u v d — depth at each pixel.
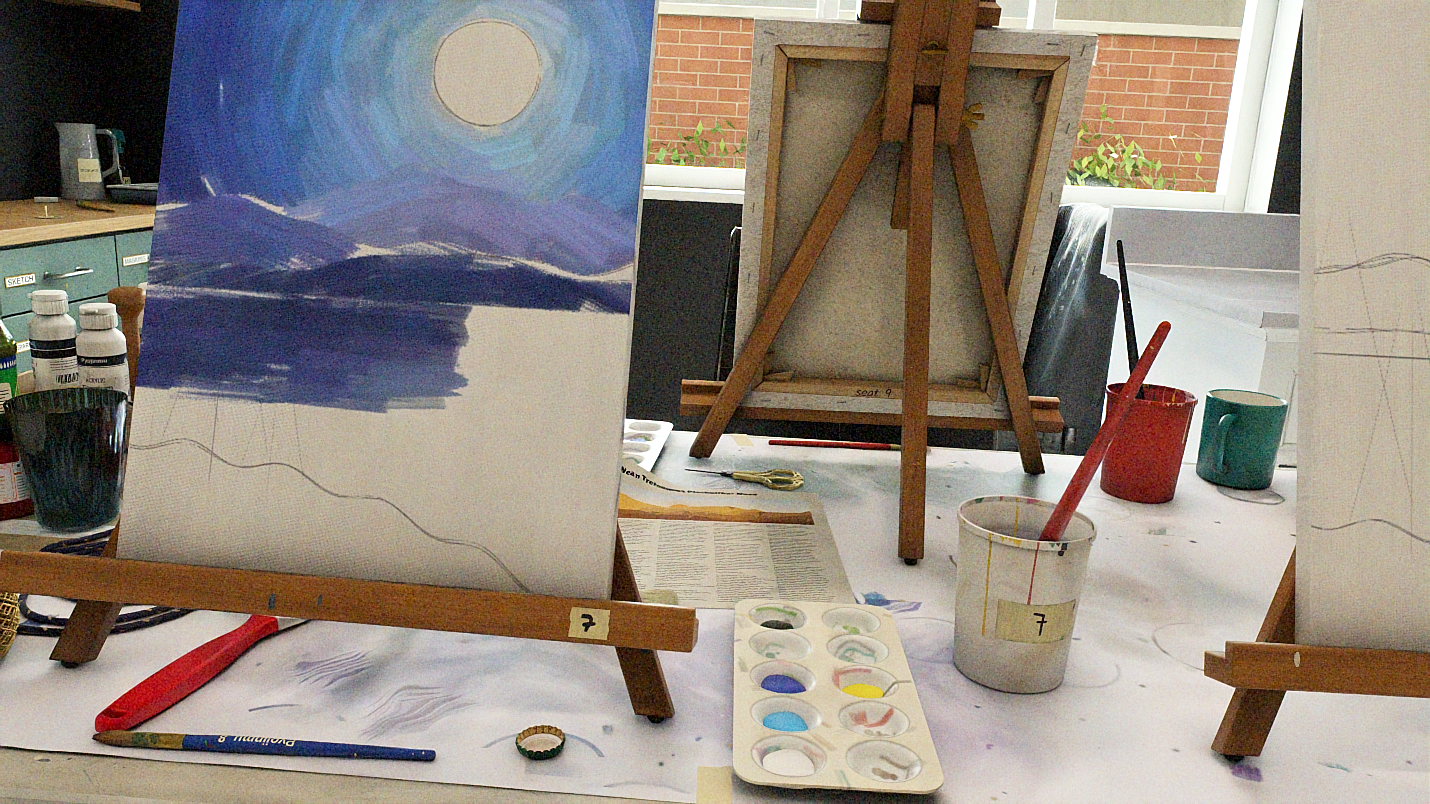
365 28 0.654
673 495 1.035
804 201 1.031
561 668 0.692
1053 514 0.646
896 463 1.181
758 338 1.077
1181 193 2.933
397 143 0.646
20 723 0.598
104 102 2.909
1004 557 0.665
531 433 0.626
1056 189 1.002
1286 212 2.793
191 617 0.737
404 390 0.634
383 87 0.650
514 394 0.629
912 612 0.802
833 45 0.935
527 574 0.620
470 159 0.642
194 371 0.645
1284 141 2.751
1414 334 0.614
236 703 0.632
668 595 0.750
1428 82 0.624
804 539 0.938
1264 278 1.748
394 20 0.653
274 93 0.655
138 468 0.643
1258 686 0.583
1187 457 1.618
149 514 0.640
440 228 0.640
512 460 0.626
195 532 0.637
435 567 0.625
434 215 0.641
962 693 0.685
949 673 0.711
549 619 0.599
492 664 0.693
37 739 0.584
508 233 0.637
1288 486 1.166
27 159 2.636
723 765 0.593
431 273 0.638
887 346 1.115
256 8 0.660
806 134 0.996
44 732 0.591
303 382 0.639
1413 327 0.614
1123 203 2.948
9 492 0.884
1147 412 1.058
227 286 0.648
